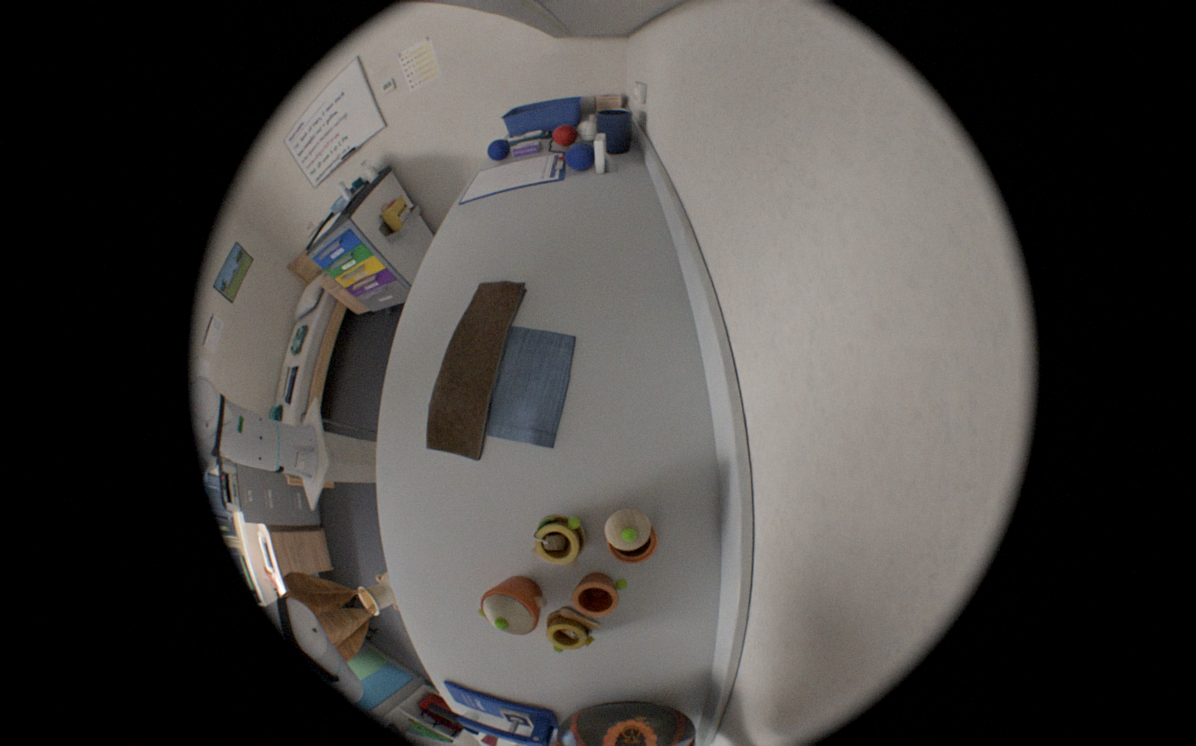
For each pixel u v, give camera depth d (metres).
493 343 0.346
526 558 0.253
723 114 0.169
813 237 0.124
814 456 0.141
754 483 0.229
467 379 0.315
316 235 0.593
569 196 0.489
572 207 0.472
